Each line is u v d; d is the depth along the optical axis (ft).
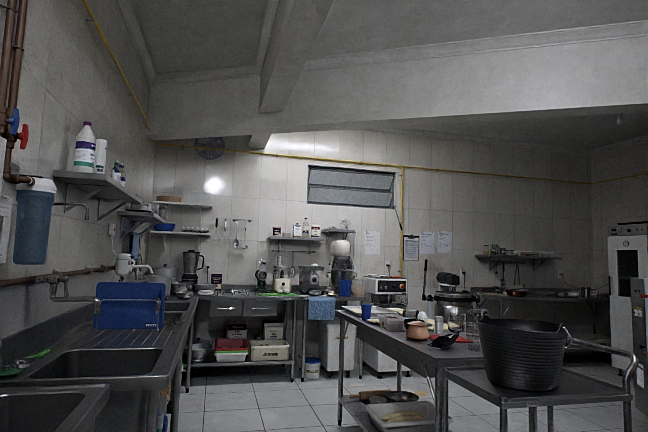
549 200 20.104
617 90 9.885
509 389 5.112
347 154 17.716
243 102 12.796
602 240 20.038
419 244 18.192
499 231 19.258
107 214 8.734
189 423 10.517
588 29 10.027
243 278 16.200
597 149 20.372
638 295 9.413
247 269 16.267
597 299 17.822
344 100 11.849
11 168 4.940
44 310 6.207
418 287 18.005
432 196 18.551
